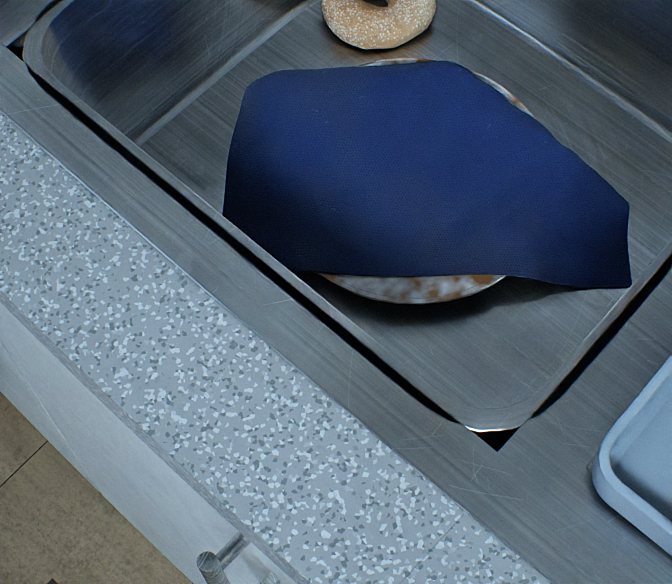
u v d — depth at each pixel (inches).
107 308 24.11
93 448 41.62
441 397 22.96
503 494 22.01
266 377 23.33
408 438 22.59
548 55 34.42
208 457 22.58
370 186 31.53
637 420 22.07
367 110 32.25
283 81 32.35
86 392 31.86
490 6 35.12
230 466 22.49
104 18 29.26
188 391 23.22
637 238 31.50
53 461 59.95
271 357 23.52
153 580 56.97
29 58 27.16
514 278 31.02
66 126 26.18
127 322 23.95
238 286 24.18
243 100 33.30
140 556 57.55
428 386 23.07
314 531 21.86
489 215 31.27
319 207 31.25
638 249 31.35
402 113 32.42
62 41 28.46
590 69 33.80
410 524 21.88
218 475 22.41
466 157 32.28
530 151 31.67
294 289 24.12
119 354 23.62
